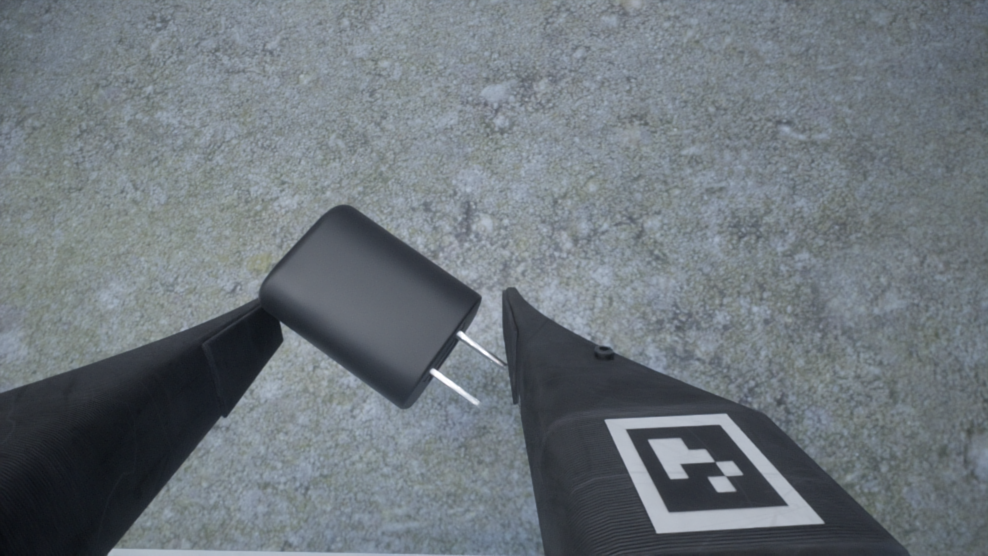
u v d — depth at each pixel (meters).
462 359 0.259
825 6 0.297
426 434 0.251
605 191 0.277
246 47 0.324
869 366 0.243
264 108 0.310
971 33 0.285
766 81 0.287
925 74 0.281
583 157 0.284
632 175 0.279
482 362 0.258
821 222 0.263
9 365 0.279
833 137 0.275
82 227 0.298
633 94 0.292
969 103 0.274
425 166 0.290
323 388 0.261
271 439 0.256
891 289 0.251
